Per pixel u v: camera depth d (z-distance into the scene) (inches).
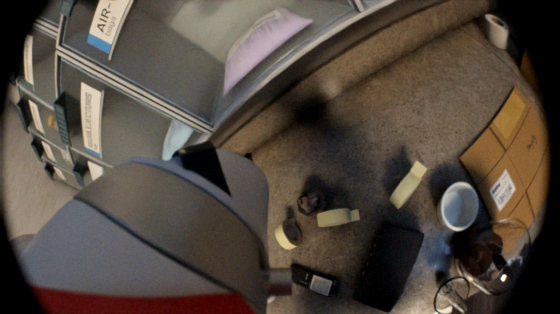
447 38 6.46
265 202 2.85
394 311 5.08
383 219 8.26
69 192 10.21
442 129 6.90
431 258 5.20
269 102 14.80
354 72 11.97
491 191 3.30
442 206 4.95
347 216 8.65
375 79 11.71
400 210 7.71
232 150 19.18
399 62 10.28
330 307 7.78
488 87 3.76
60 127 3.22
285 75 12.78
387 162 9.29
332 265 9.20
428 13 5.67
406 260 5.37
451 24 5.34
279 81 13.23
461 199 4.94
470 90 5.21
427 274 4.93
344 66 11.49
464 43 5.01
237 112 15.54
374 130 10.64
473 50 4.34
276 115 15.54
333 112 13.81
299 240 11.07
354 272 8.05
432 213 6.20
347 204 10.28
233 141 17.88
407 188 6.33
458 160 5.71
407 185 6.37
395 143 9.24
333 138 12.94
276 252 12.51
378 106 10.91
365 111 11.62
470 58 4.81
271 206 14.80
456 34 5.53
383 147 9.79
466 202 4.53
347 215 8.69
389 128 9.83
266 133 17.51
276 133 17.71
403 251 5.68
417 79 8.83
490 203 3.19
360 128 11.51
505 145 2.68
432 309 3.47
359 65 11.35
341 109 13.32
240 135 17.24
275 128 17.04
